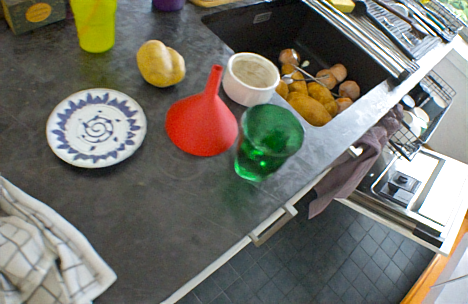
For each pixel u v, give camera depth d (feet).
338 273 4.464
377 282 4.535
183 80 1.705
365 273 4.575
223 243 1.254
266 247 4.415
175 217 1.261
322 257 4.550
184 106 1.435
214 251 1.225
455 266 4.139
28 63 1.486
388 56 2.568
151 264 1.129
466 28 5.660
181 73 1.569
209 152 1.454
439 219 3.490
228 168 1.463
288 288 4.149
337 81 3.095
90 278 1.024
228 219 1.320
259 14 2.600
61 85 1.466
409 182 4.183
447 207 3.631
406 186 4.124
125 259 1.112
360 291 4.381
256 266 4.217
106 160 1.258
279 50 3.282
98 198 1.212
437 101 4.043
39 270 0.889
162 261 1.147
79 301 0.912
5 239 0.924
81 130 1.329
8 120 1.275
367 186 4.262
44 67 1.500
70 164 1.255
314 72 3.239
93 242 1.111
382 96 2.172
